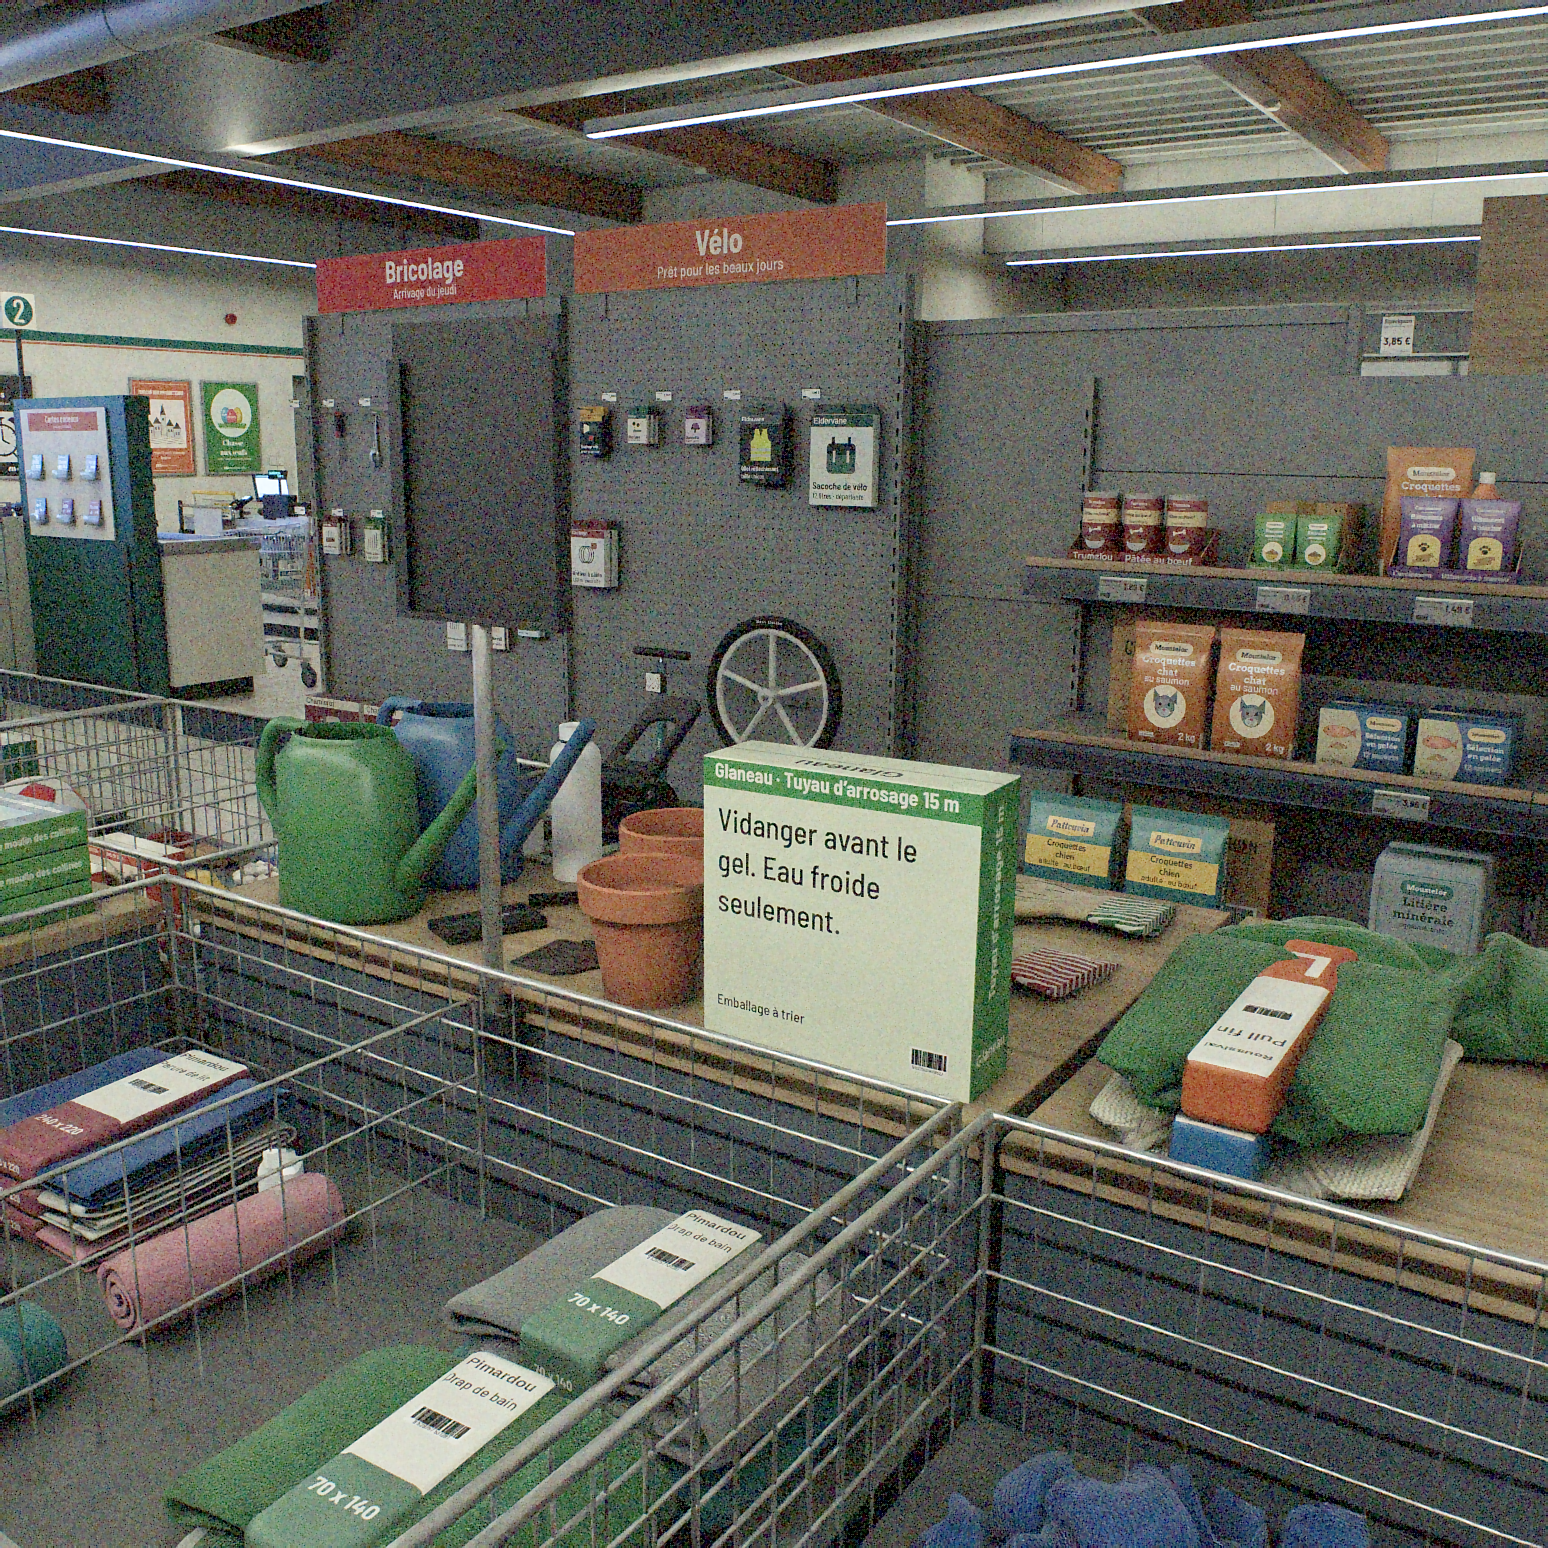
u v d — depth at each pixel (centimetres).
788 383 441.0
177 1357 135.6
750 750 144.0
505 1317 122.2
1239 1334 117.9
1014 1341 130.6
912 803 130.7
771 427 439.2
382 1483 100.0
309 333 555.5
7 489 1201.1
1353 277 1284.4
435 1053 169.3
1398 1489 112.4
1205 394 373.0
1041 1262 127.4
